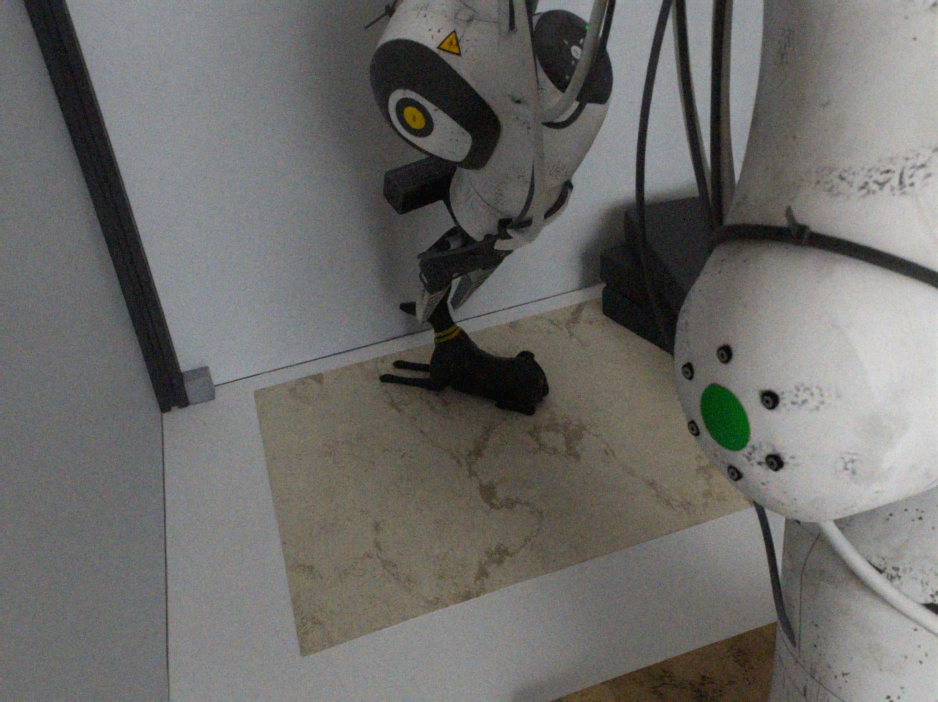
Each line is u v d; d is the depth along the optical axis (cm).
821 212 31.4
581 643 71.3
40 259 63.3
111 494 67.7
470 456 91.6
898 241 30.4
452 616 74.9
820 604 43.5
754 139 35.4
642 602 74.0
